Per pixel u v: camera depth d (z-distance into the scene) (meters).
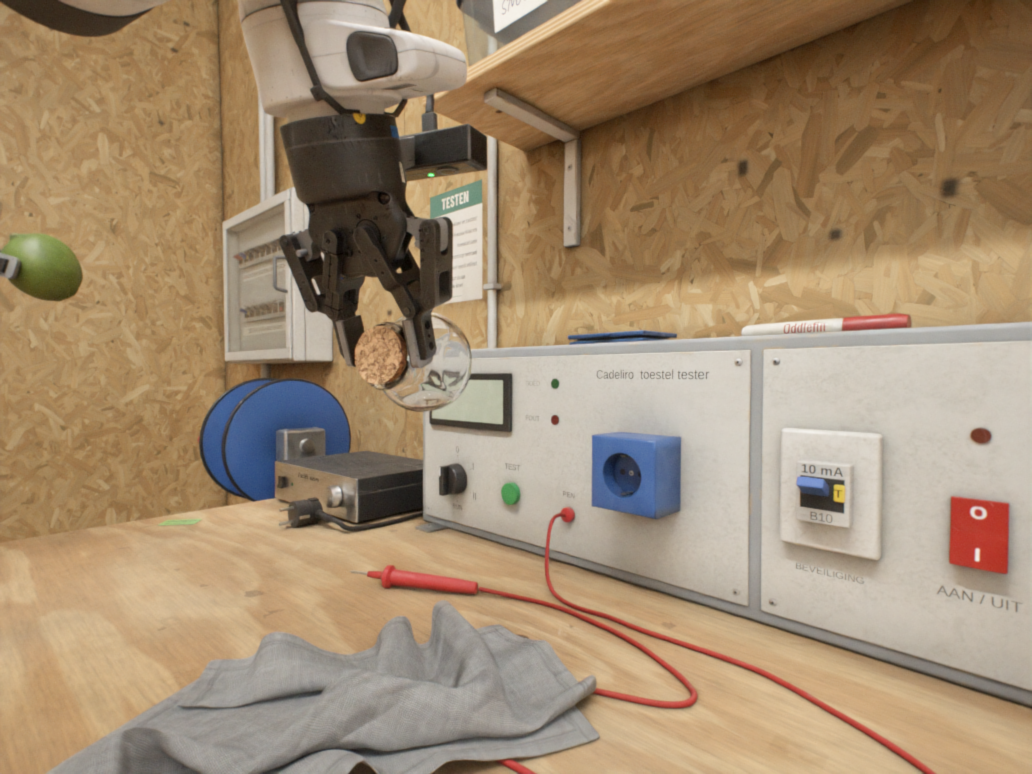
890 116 0.570
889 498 0.400
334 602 0.507
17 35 1.493
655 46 0.623
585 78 0.687
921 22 0.553
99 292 1.618
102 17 0.311
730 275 0.683
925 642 0.388
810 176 0.621
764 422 0.457
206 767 0.275
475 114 0.781
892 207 0.569
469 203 1.009
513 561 0.618
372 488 0.777
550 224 0.879
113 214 1.639
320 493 0.821
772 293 0.650
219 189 1.840
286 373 1.548
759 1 0.551
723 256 0.689
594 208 0.821
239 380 1.783
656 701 0.349
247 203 1.710
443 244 0.373
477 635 0.377
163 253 1.730
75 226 1.578
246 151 1.705
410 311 0.390
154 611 0.491
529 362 0.636
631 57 0.643
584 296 0.836
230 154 1.793
